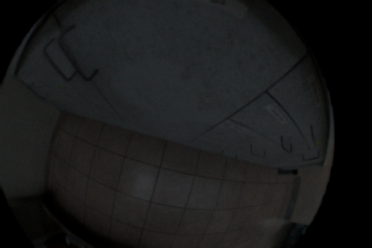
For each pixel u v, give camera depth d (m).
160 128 0.486
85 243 0.331
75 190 0.644
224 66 0.111
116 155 0.768
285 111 0.111
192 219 0.673
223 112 0.222
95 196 0.661
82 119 0.817
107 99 0.314
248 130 0.252
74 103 0.425
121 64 0.155
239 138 0.330
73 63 0.101
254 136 0.270
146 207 0.684
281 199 0.701
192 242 0.600
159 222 0.654
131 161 0.767
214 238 0.609
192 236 0.622
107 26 0.073
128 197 0.693
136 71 0.171
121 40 0.102
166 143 0.822
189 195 0.731
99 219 0.603
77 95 0.319
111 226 0.600
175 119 0.346
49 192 0.560
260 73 0.086
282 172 0.729
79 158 0.727
